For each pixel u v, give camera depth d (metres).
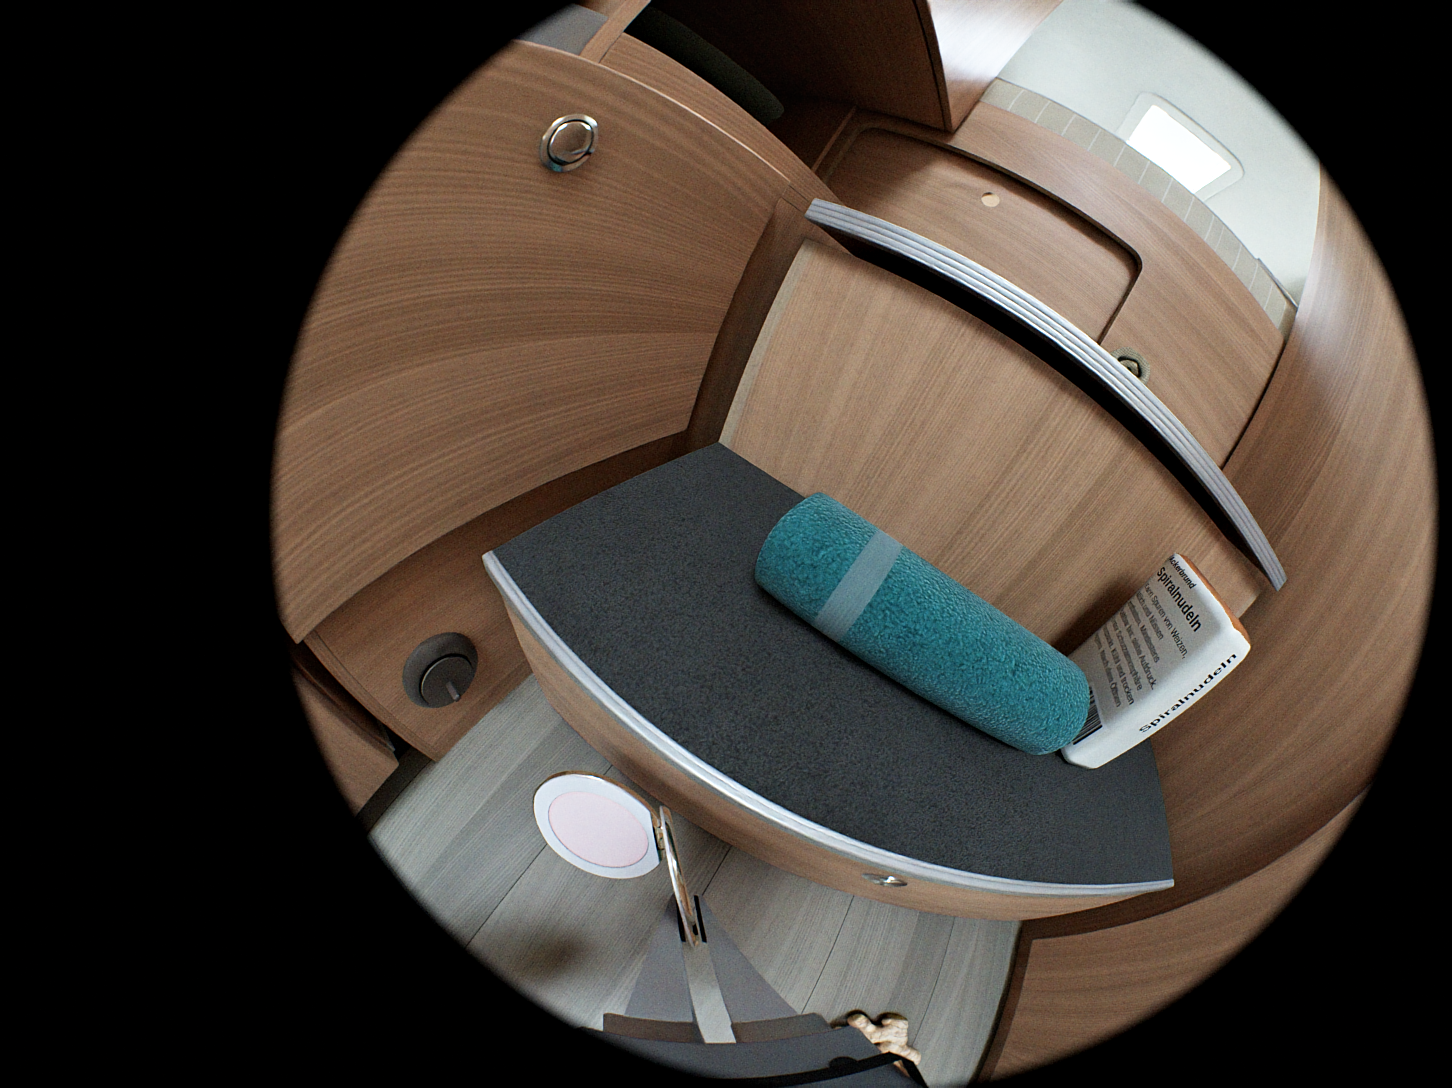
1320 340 0.167
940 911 0.224
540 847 0.140
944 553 0.360
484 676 0.197
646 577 0.210
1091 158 0.300
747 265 0.288
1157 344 0.409
